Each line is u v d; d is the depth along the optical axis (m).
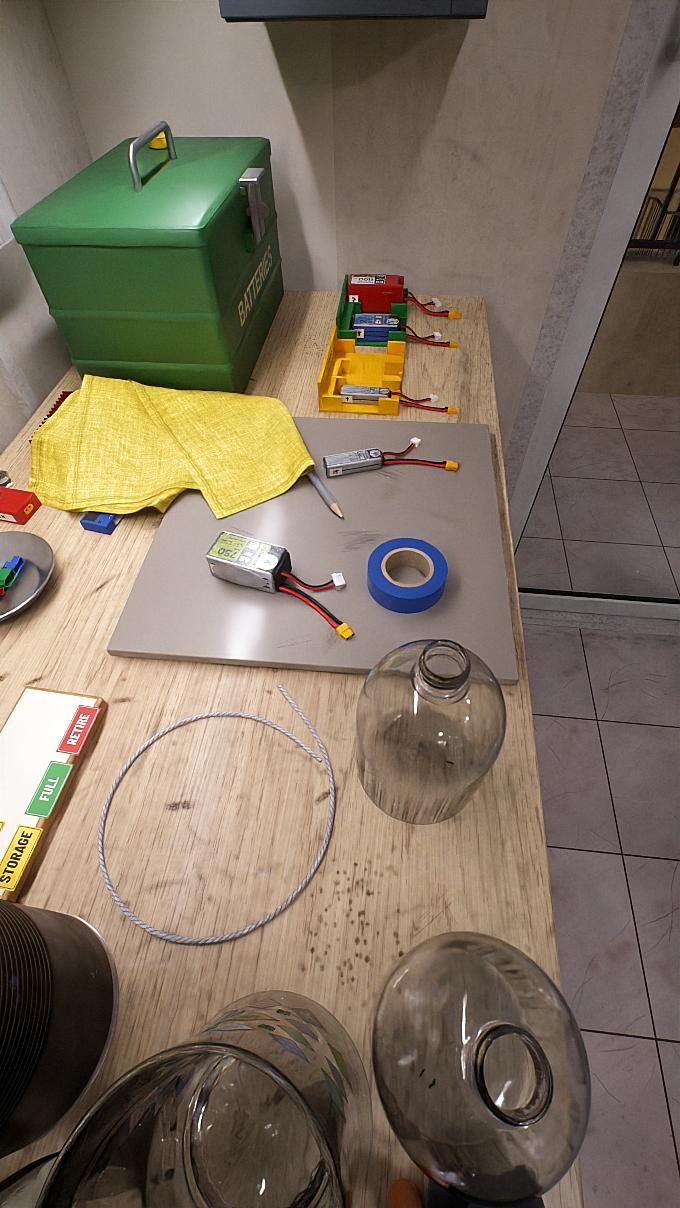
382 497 0.474
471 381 0.610
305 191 0.691
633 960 0.975
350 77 0.597
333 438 0.528
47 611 0.420
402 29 0.561
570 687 1.318
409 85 0.597
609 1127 0.840
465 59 0.575
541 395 0.892
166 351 0.534
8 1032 0.182
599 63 0.565
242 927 0.287
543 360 0.843
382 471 0.496
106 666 0.388
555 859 1.082
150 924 0.288
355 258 0.750
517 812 0.320
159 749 0.349
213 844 0.313
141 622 0.396
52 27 0.588
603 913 1.022
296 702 0.368
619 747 1.222
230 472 0.493
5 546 0.445
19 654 0.396
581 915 1.020
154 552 0.439
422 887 0.297
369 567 0.399
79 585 0.435
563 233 0.697
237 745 0.350
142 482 0.499
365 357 0.641
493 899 0.293
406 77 0.592
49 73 0.593
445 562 0.401
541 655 1.375
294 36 0.575
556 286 0.753
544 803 1.150
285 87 0.610
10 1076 0.183
